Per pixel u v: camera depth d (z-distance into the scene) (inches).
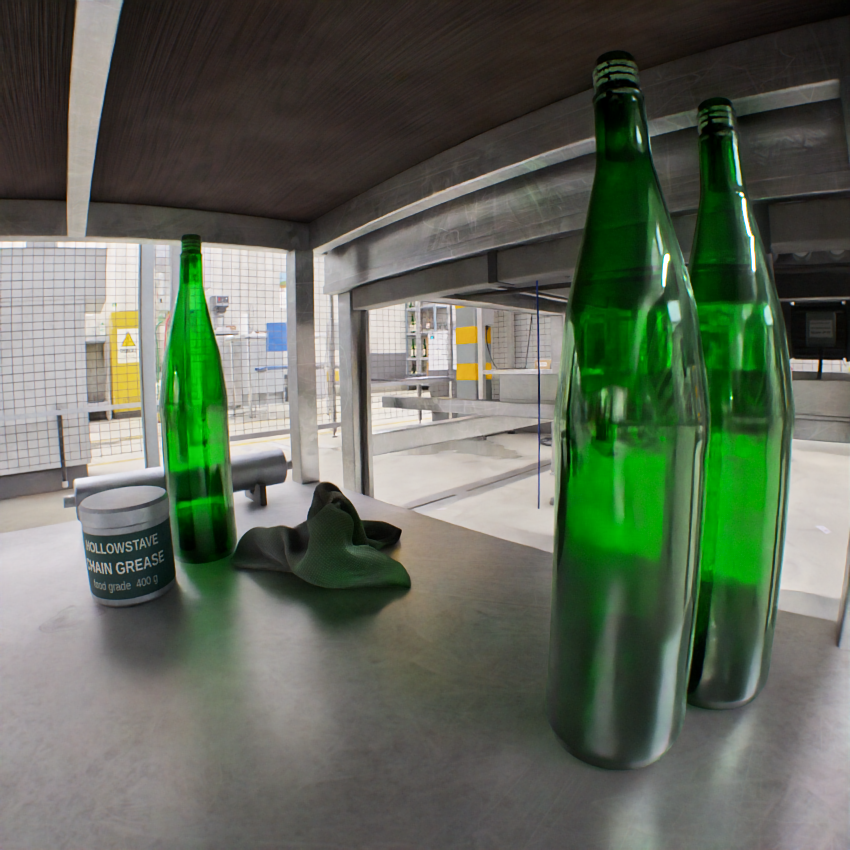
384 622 15.11
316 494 20.70
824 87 10.54
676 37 12.95
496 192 23.69
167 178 22.86
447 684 11.81
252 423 171.31
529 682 11.66
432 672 12.37
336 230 31.53
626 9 12.08
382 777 8.72
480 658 12.92
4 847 5.31
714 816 6.68
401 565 18.58
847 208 11.96
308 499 30.18
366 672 12.39
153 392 75.43
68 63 11.73
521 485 71.94
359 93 17.54
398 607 16.12
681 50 13.58
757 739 8.15
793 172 13.14
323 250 34.38
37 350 65.86
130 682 10.91
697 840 6.32
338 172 25.54
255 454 29.53
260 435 94.78
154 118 16.71
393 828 7.48
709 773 7.68
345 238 31.54
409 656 13.16
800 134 12.72
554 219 21.07
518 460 90.73
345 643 13.84
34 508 58.48
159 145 19.08
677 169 16.55
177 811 7.27
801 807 6.17
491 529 53.15
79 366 71.59
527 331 124.49
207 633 13.92
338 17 12.86
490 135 21.01
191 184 24.30
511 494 67.21
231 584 17.61
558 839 6.99
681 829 6.63
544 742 9.46
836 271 13.75
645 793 7.62
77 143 13.37
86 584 16.35
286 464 30.52
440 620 15.16
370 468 38.00
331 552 17.12
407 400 36.03
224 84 15.52
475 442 113.75
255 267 277.77
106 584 14.60
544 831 7.20
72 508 59.78
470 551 21.02
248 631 14.26
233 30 12.64
